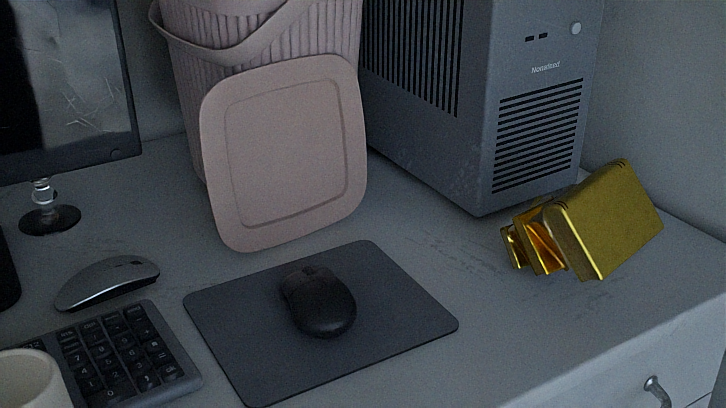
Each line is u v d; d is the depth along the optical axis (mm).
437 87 918
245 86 808
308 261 857
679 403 917
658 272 843
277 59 827
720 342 906
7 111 760
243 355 721
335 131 901
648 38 928
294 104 857
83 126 804
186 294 811
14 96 757
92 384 664
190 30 843
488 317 776
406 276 832
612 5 961
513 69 847
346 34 877
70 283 798
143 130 1148
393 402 673
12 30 733
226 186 828
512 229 811
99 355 694
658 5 903
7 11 724
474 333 754
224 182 825
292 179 884
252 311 779
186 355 705
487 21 809
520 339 746
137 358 695
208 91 786
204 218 948
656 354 830
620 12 953
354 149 918
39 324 769
